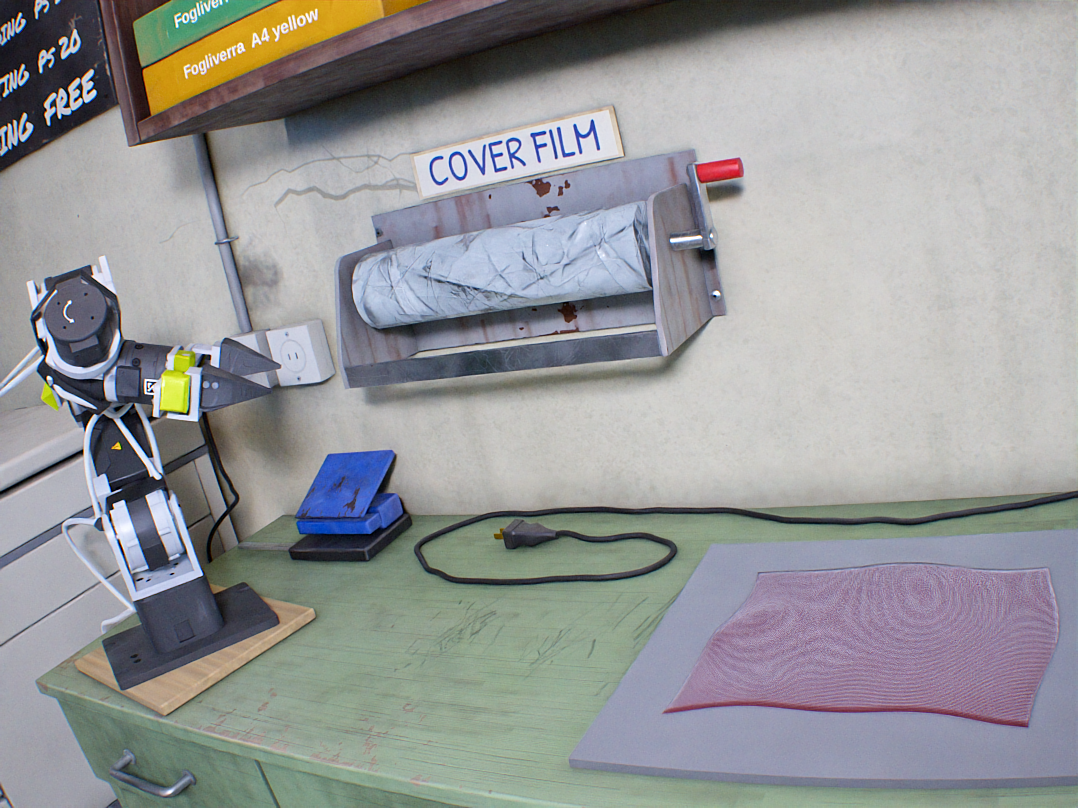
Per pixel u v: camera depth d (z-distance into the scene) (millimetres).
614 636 762
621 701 653
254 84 754
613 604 816
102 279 773
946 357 805
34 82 1222
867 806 489
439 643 816
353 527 1055
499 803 590
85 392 766
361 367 936
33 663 953
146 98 844
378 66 820
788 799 516
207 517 1227
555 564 924
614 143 877
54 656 981
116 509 823
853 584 724
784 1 762
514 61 898
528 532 969
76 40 1151
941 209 764
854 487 889
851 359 849
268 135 1065
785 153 812
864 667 611
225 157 1107
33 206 1328
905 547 761
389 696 743
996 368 786
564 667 732
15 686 925
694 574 817
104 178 1225
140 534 823
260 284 1147
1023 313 758
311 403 1173
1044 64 674
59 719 973
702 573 815
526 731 656
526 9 688
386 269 923
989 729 506
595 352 813
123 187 1212
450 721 690
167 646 853
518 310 986
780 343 876
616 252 835
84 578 1036
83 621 1027
